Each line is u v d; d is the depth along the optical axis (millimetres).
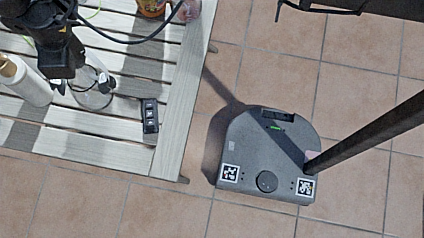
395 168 1557
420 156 1569
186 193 1527
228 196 1525
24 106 859
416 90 1636
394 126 726
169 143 841
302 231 1496
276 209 1515
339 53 1673
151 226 1496
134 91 870
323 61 1664
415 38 1693
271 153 1405
